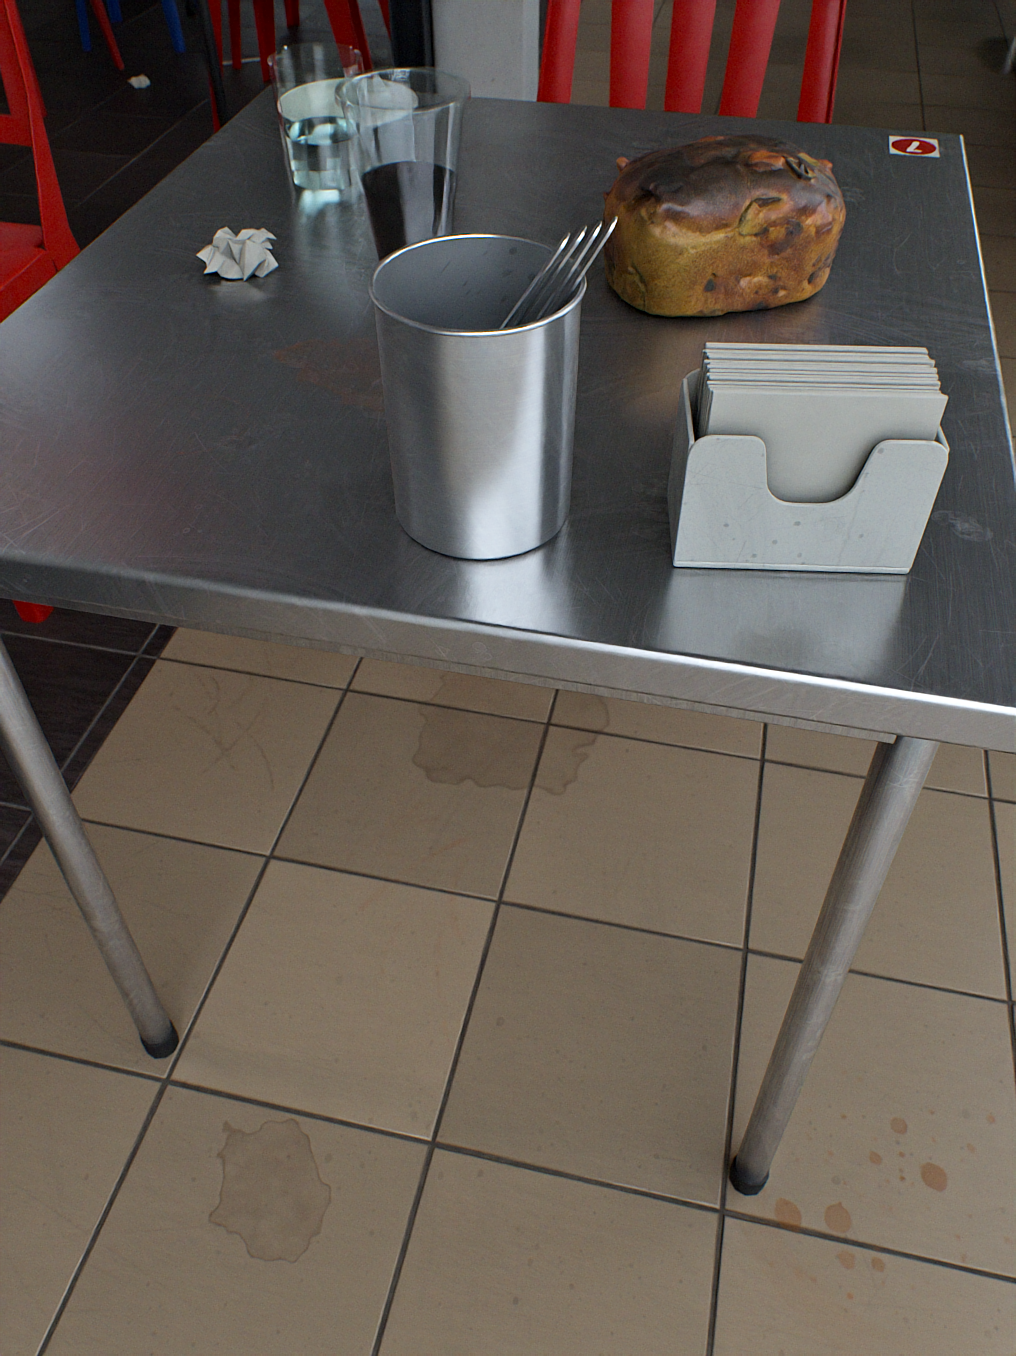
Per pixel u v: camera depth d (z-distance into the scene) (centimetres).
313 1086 116.1
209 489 64.9
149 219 91.6
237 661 161.0
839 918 73.2
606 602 57.8
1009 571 59.5
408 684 157.6
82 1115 114.0
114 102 327.4
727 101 145.1
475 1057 118.3
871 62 351.4
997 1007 122.2
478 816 141.0
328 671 159.5
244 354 76.0
